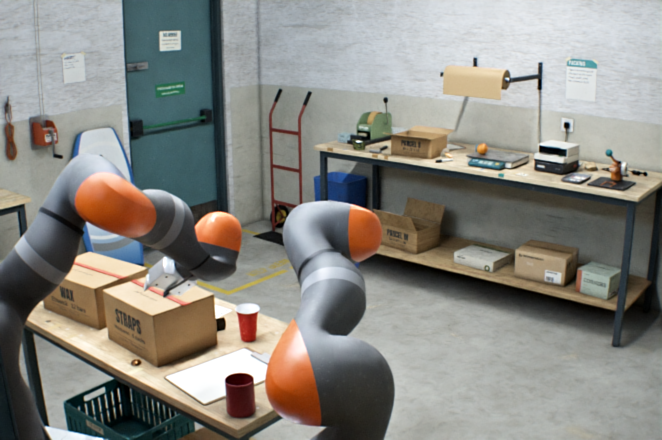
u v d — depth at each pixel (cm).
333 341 139.7
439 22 520.3
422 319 462.9
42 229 159.5
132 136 558.7
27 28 467.1
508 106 501.9
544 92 482.3
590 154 471.5
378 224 171.9
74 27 495.3
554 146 437.6
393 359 411.4
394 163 489.2
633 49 435.7
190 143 611.3
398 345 428.2
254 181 662.9
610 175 434.8
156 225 170.6
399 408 360.5
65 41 492.1
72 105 507.0
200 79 606.8
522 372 392.2
